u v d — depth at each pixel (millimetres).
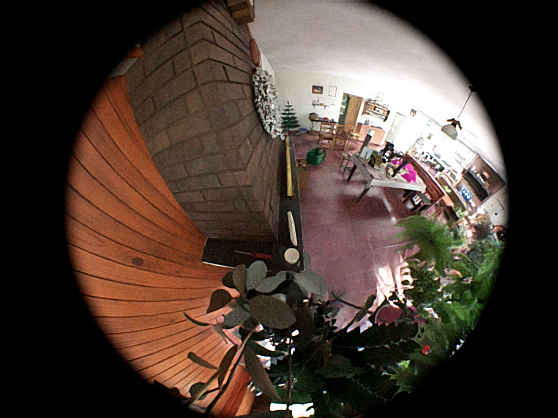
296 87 2918
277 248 613
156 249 278
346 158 2331
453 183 1945
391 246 1505
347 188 2353
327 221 1889
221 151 284
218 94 168
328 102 3321
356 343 225
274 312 205
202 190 378
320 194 2256
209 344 352
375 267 1349
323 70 2032
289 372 131
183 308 318
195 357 127
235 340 638
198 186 361
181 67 88
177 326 234
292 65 1788
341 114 4593
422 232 775
